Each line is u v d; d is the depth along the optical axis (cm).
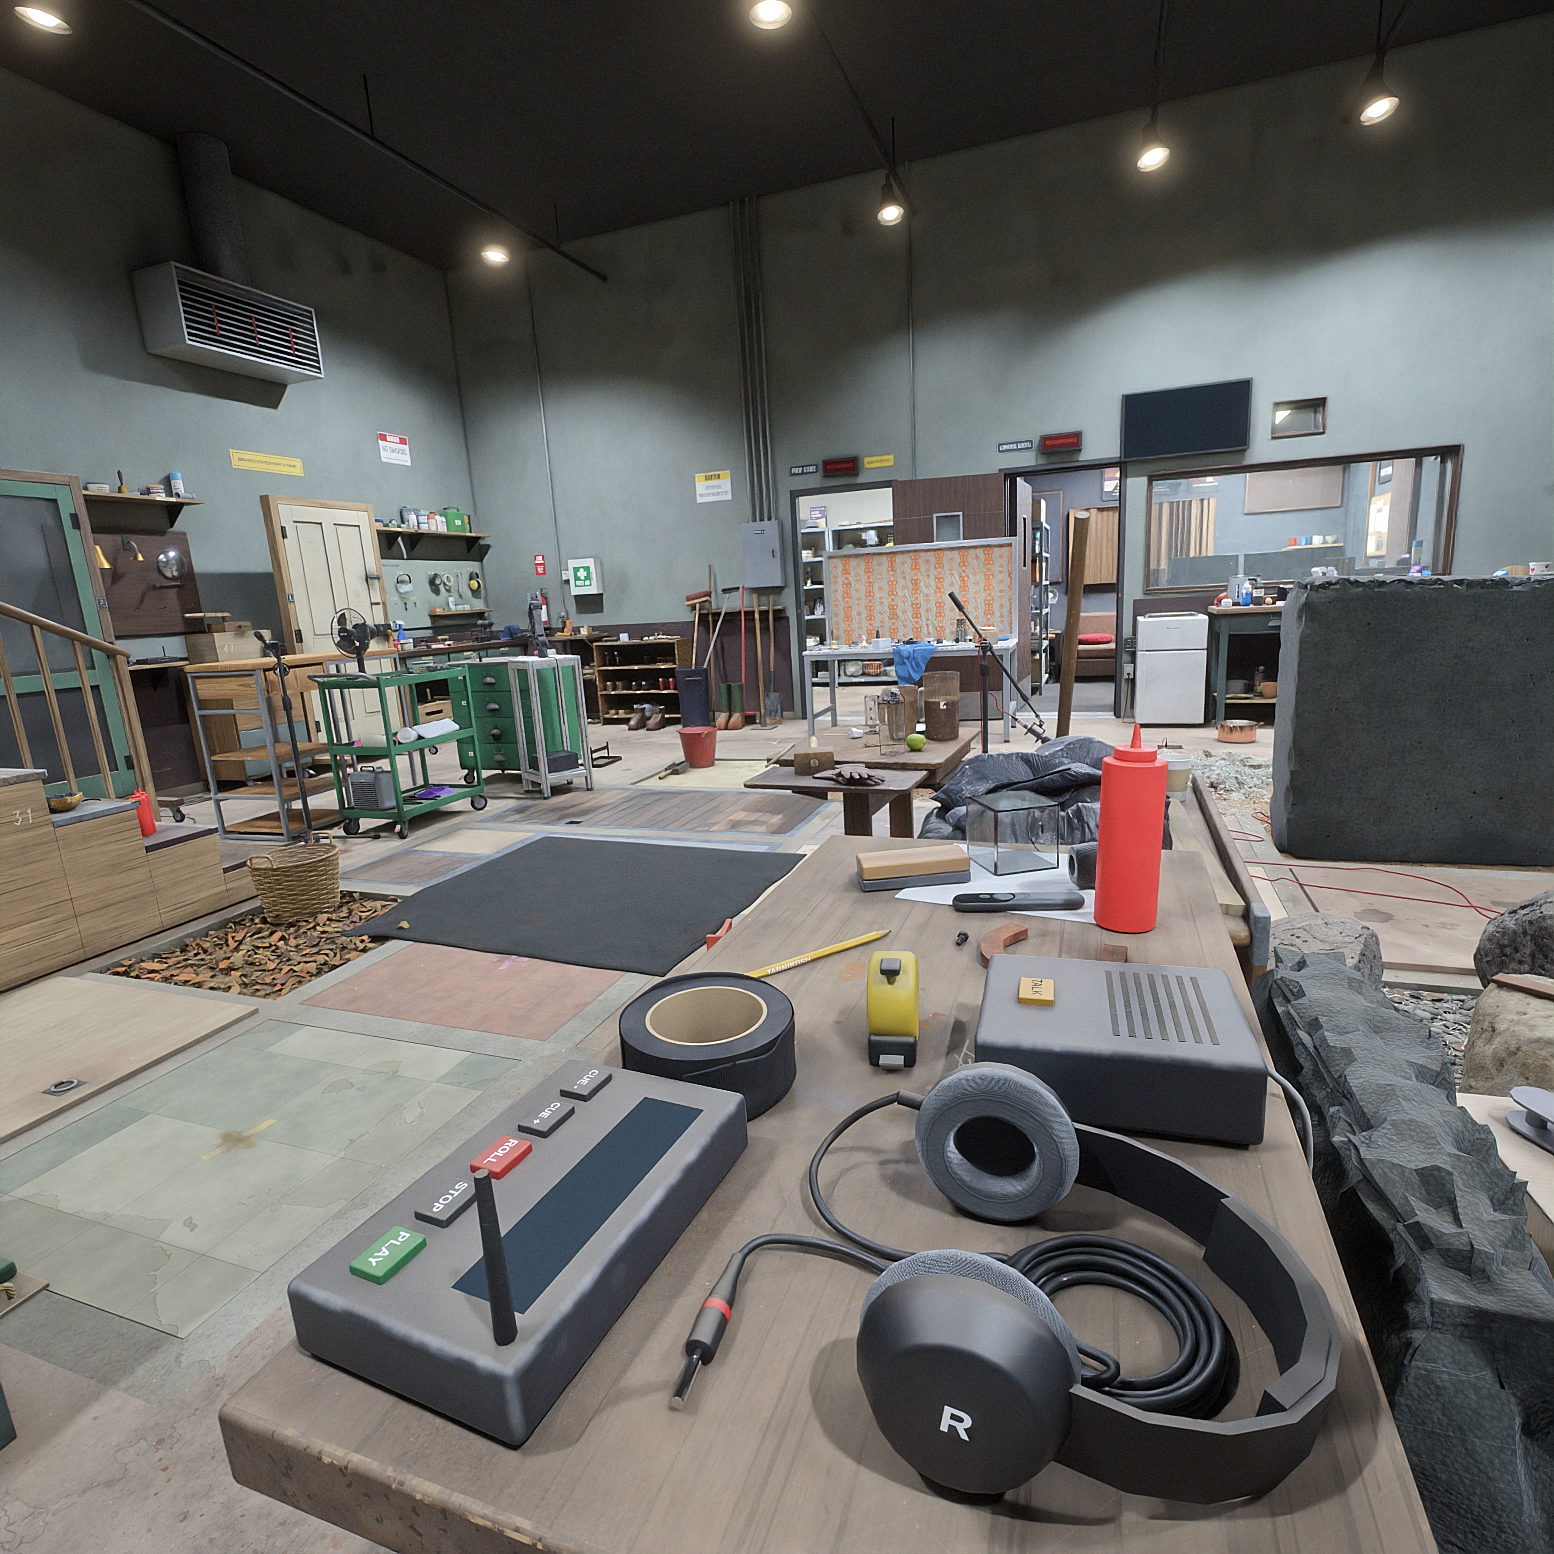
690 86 562.8
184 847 345.2
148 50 497.5
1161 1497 29.3
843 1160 49.4
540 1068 222.3
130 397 574.3
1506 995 174.7
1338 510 926.4
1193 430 646.8
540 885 367.7
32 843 296.1
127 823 324.9
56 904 303.3
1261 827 392.7
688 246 753.2
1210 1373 33.5
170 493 600.0
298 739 640.7
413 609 809.9
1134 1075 48.9
